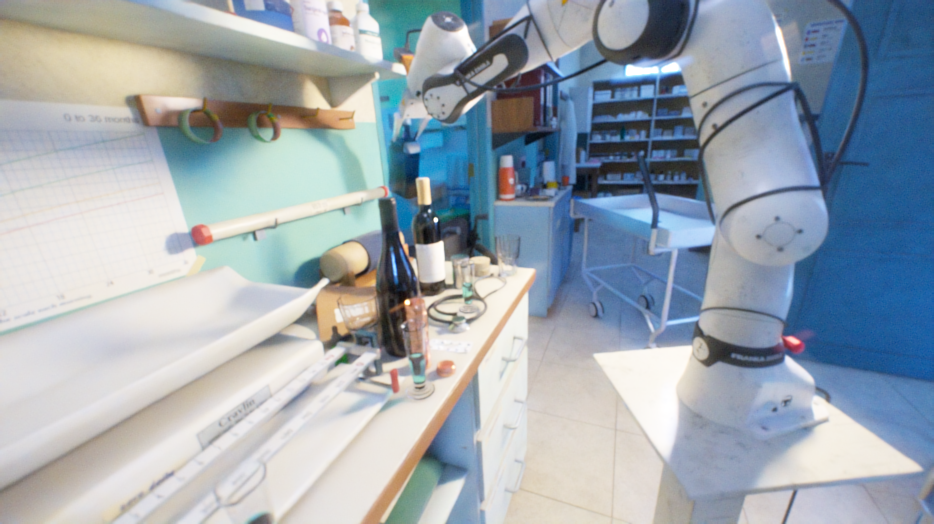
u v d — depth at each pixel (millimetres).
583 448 1450
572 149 4402
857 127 1537
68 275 557
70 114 544
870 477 491
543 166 2766
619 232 4586
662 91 5079
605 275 3213
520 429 1210
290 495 402
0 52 479
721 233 528
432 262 917
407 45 907
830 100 1548
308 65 826
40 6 442
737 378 564
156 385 382
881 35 1429
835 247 1707
